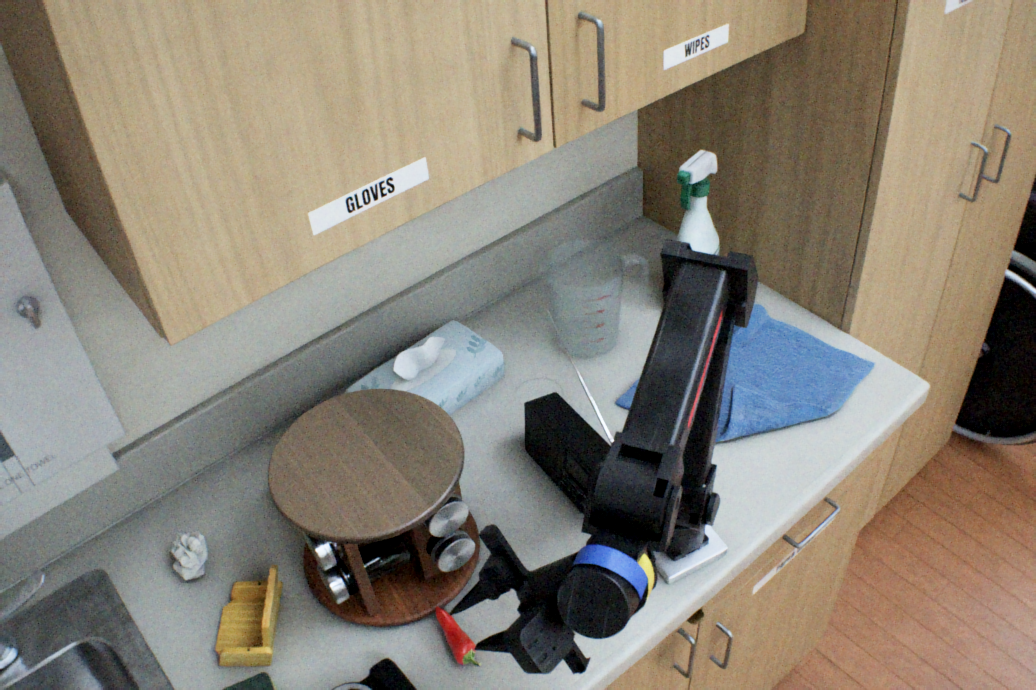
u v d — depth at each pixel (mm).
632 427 803
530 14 889
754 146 1405
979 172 1427
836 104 1239
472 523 1193
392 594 1119
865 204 1288
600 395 1375
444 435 1075
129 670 1068
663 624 1088
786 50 1260
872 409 1316
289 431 1094
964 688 1882
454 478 1027
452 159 921
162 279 768
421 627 1104
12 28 745
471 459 1300
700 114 1464
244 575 1173
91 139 663
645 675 1256
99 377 1142
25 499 1100
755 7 1114
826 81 1233
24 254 892
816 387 1352
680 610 1101
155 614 1131
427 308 1458
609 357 1434
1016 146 1580
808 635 1796
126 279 831
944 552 2155
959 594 2063
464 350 1390
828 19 1176
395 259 1388
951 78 1249
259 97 744
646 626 1086
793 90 1288
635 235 1664
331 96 790
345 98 801
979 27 1236
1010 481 2294
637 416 806
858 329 1458
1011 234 1810
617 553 742
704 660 1403
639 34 1004
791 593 1538
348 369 1410
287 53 740
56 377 987
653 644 1095
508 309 1534
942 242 1537
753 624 1480
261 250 824
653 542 785
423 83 849
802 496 1211
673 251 872
